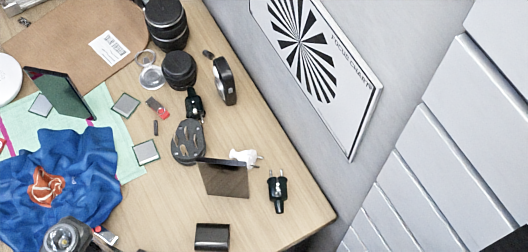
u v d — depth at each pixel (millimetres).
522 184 361
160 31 990
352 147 692
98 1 1124
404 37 462
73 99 936
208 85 1044
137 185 958
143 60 1066
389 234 659
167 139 995
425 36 432
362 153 688
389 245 679
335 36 579
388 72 519
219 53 1075
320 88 700
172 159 978
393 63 502
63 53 1072
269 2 728
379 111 580
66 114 1009
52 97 948
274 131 1001
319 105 736
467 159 424
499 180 384
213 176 853
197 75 1053
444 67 382
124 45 1080
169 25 978
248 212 935
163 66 992
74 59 1066
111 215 934
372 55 534
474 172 419
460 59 360
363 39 536
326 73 655
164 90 1040
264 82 985
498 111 349
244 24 925
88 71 1053
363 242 781
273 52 843
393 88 525
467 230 465
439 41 417
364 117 609
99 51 1073
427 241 559
